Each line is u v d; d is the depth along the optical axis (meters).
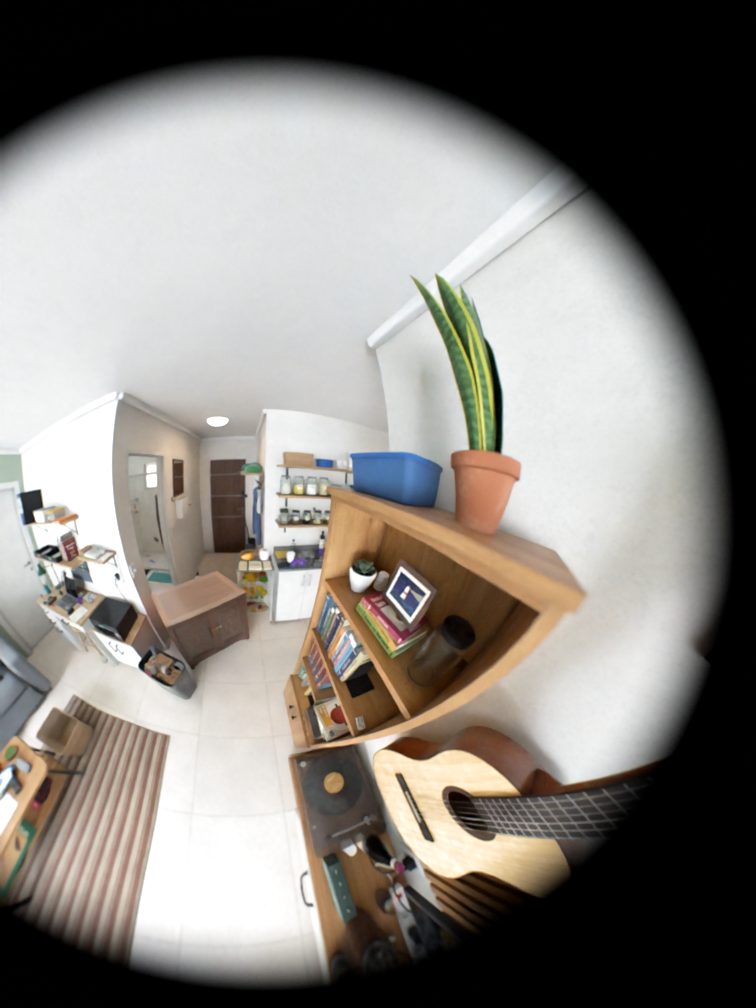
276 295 0.221
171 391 0.964
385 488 0.336
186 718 0.671
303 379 0.931
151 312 0.195
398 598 0.330
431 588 0.236
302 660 0.766
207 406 1.473
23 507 0.487
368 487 0.401
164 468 1.805
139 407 0.978
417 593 0.273
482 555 0.077
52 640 0.650
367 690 0.326
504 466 0.064
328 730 0.307
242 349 0.586
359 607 0.425
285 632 1.901
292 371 0.831
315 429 1.779
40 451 0.587
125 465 1.028
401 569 0.353
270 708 0.895
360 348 0.447
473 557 0.090
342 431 1.805
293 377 0.917
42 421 0.401
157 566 3.172
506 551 0.055
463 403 0.106
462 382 0.086
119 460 0.934
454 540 0.121
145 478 3.352
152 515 3.579
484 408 0.072
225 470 3.519
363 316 0.242
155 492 3.442
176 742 0.423
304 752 0.398
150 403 1.068
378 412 1.228
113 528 0.978
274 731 0.656
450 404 0.200
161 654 0.976
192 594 1.460
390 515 0.257
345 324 0.316
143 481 3.325
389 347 0.308
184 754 0.345
